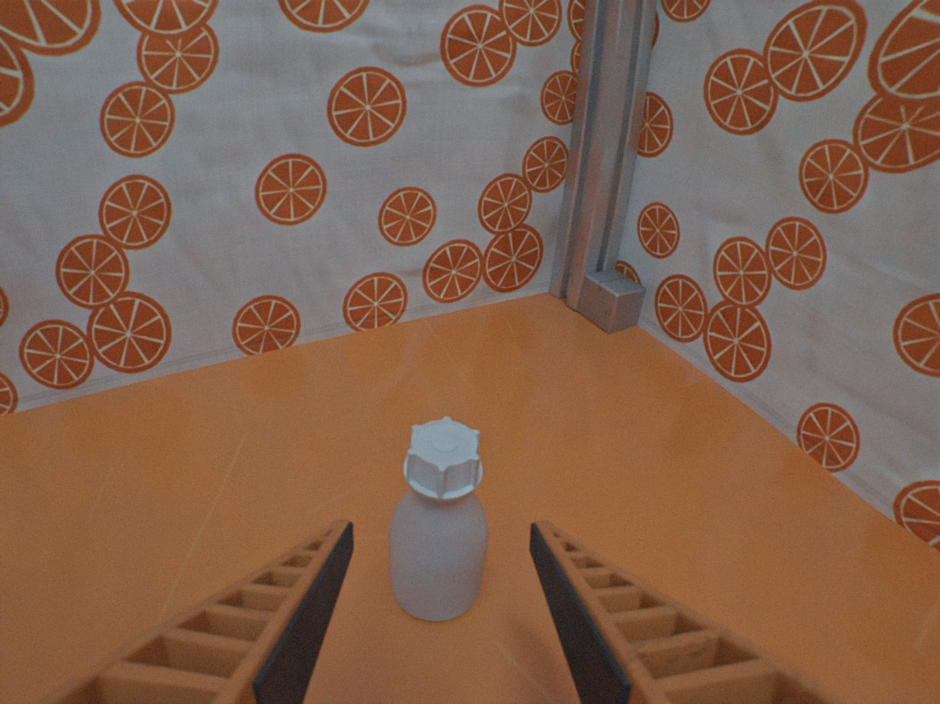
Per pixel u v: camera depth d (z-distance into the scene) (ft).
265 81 0.832
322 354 1.146
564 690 0.540
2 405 0.843
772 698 0.165
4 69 0.609
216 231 0.940
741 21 0.816
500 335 1.263
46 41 0.614
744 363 1.059
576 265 1.343
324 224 1.053
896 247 0.682
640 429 0.989
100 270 0.843
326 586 0.313
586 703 0.221
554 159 1.251
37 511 0.671
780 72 0.783
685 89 1.007
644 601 0.265
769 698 0.165
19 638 0.513
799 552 0.709
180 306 0.977
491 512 0.800
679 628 0.230
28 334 0.811
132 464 0.801
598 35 1.052
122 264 0.864
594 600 0.261
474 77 1.030
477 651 0.590
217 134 0.841
